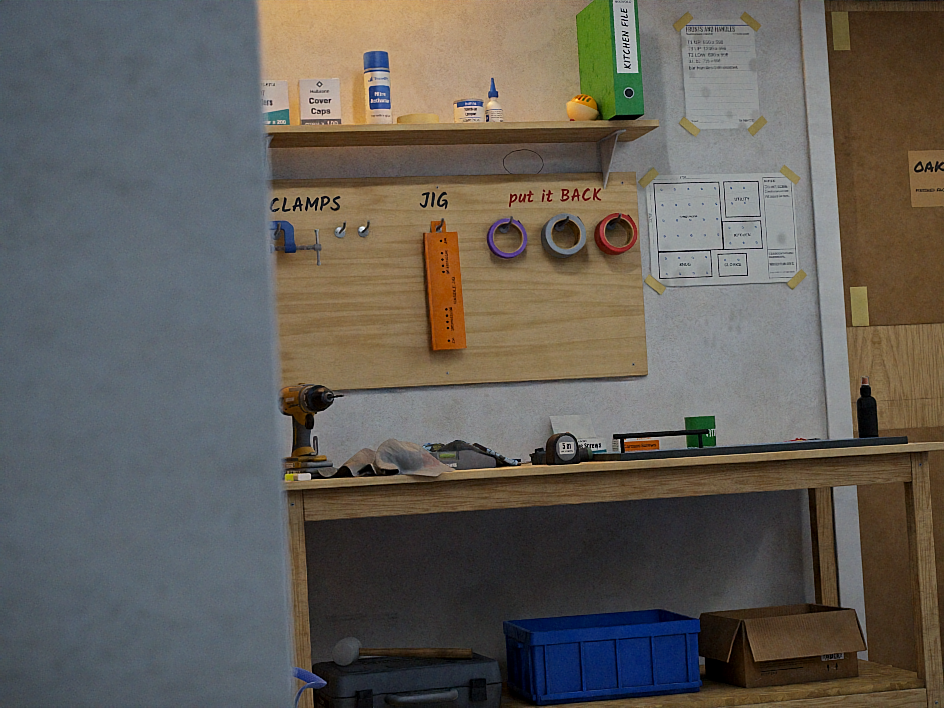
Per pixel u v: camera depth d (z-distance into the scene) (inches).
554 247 183.27
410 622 180.94
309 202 180.59
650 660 165.42
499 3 187.03
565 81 188.13
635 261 187.99
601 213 187.47
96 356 16.49
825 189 193.34
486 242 184.49
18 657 16.17
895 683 165.26
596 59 182.28
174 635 16.49
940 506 199.28
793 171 193.31
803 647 167.39
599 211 187.44
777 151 193.03
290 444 179.32
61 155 16.53
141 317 16.60
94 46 16.66
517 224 183.81
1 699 16.12
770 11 193.85
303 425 159.40
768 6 193.83
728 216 191.08
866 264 199.06
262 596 16.70
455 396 183.42
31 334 16.37
